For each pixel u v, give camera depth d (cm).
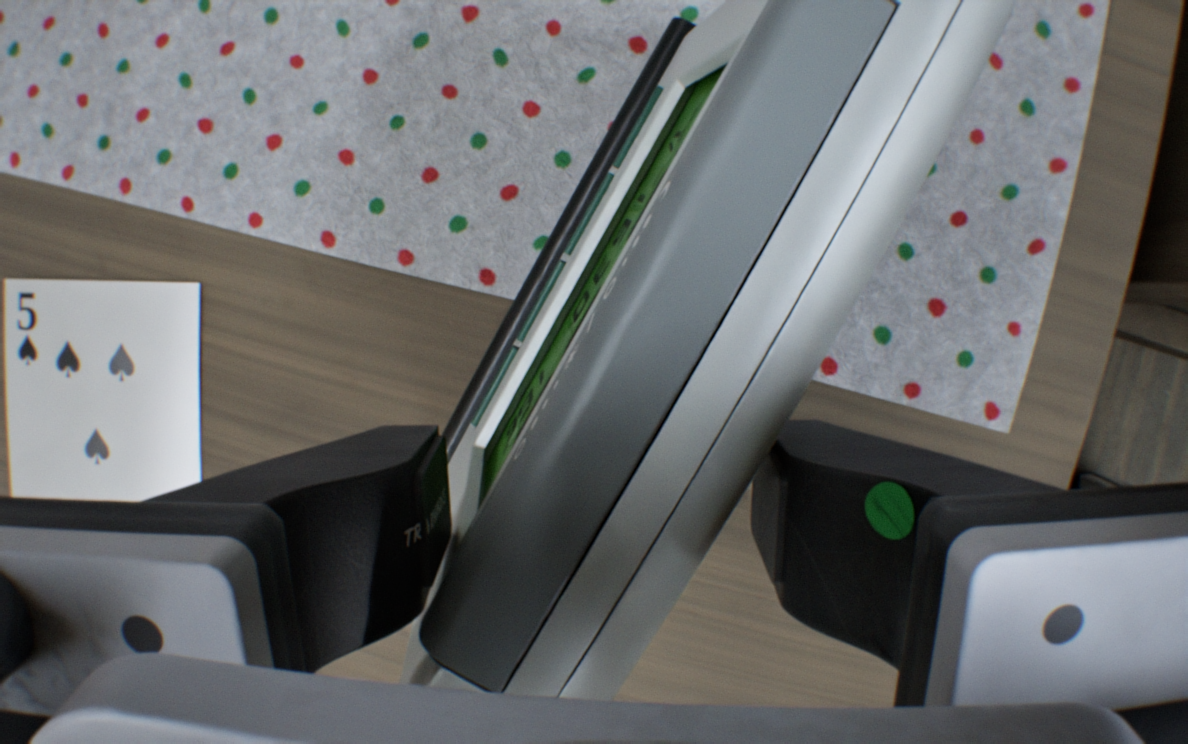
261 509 5.9
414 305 20.5
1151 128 18.3
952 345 19.0
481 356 20.4
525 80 19.4
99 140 20.6
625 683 20.9
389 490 10.3
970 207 18.6
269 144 20.1
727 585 20.4
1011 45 18.2
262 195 20.3
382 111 19.8
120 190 20.7
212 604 5.1
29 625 5.1
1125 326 80.8
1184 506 5.4
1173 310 80.1
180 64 20.2
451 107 19.6
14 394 21.8
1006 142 18.4
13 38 20.6
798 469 10.4
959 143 18.5
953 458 10.1
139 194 20.6
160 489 21.6
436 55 19.5
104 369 21.4
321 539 9.7
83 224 21.2
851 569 10.0
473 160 19.7
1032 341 18.8
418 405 20.7
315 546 9.7
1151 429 90.0
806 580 10.5
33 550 5.1
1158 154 54.2
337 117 19.9
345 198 20.1
